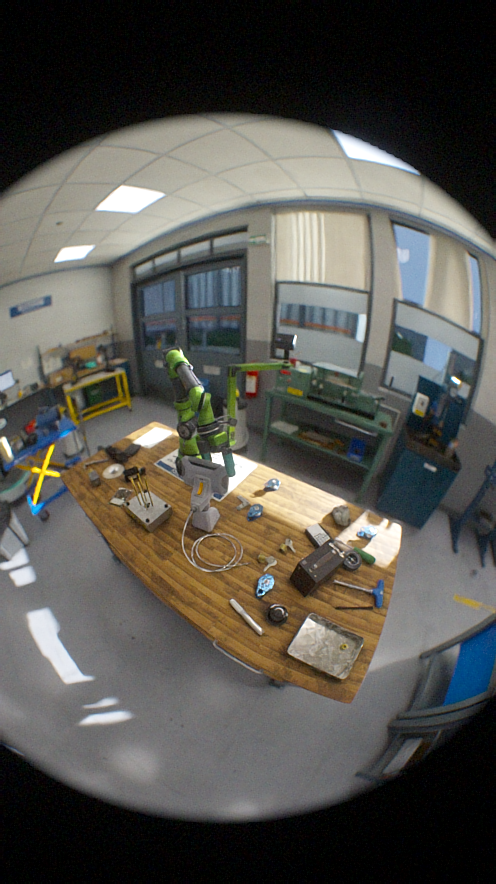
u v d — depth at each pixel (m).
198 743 0.514
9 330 2.034
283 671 0.396
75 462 2.316
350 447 2.078
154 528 0.784
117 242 1.943
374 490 2.158
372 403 1.635
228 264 2.080
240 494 0.938
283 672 0.394
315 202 0.925
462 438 1.345
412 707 0.341
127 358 4.143
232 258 1.982
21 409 2.918
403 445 1.541
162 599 1.130
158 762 0.343
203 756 0.428
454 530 1.456
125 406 4.123
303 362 2.303
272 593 0.592
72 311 2.919
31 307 2.165
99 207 0.824
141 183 0.630
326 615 0.515
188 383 0.629
